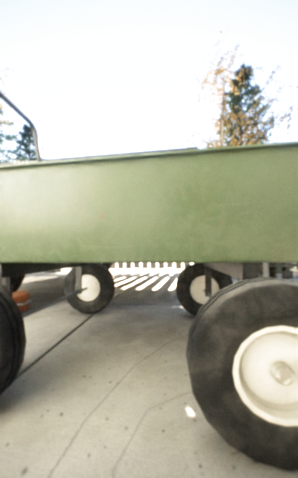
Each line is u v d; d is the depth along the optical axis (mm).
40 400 346
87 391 368
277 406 245
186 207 321
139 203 332
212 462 242
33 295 1220
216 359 240
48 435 279
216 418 239
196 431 284
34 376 414
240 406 237
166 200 325
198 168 317
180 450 257
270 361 244
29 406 333
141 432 283
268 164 302
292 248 301
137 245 334
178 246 325
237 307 239
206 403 242
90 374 419
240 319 238
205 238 318
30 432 284
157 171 326
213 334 242
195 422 299
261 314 234
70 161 337
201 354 244
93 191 343
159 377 407
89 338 597
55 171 351
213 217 316
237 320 238
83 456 250
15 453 255
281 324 234
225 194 312
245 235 310
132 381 395
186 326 686
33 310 498
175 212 324
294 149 296
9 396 357
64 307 942
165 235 327
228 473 229
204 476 227
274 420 233
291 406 243
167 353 504
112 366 448
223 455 250
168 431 284
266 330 237
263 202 304
